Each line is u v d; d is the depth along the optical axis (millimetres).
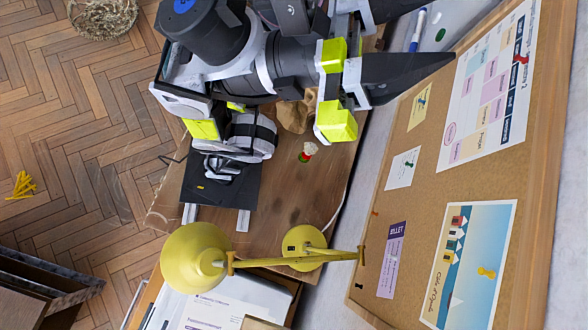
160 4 239
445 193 398
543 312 231
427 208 427
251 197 811
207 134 419
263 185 860
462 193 363
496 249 283
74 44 1649
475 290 290
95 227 1457
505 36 390
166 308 789
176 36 216
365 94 221
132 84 1639
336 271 762
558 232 246
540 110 286
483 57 424
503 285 263
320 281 869
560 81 283
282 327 381
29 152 1496
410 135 579
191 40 220
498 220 293
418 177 487
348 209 853
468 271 308
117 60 1659
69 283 1249
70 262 1410
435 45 626
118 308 1393
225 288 781
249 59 246
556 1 316
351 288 588
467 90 434
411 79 211
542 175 259
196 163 813
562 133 270
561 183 259
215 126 395
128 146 1562
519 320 233
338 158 906
